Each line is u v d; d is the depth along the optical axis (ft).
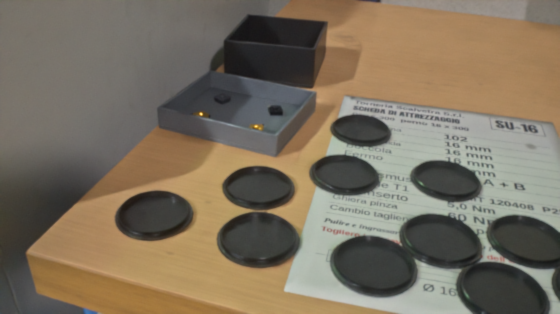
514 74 2.119
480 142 1.648
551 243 1.242
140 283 1.132
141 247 1.225
